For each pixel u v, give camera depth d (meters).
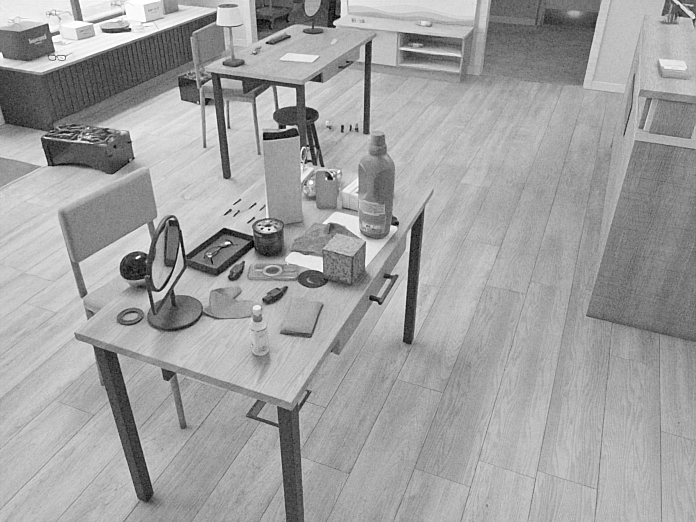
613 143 4.252
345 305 1.739
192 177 4.117
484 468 2.179
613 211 2.695
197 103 5.301
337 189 2.274
